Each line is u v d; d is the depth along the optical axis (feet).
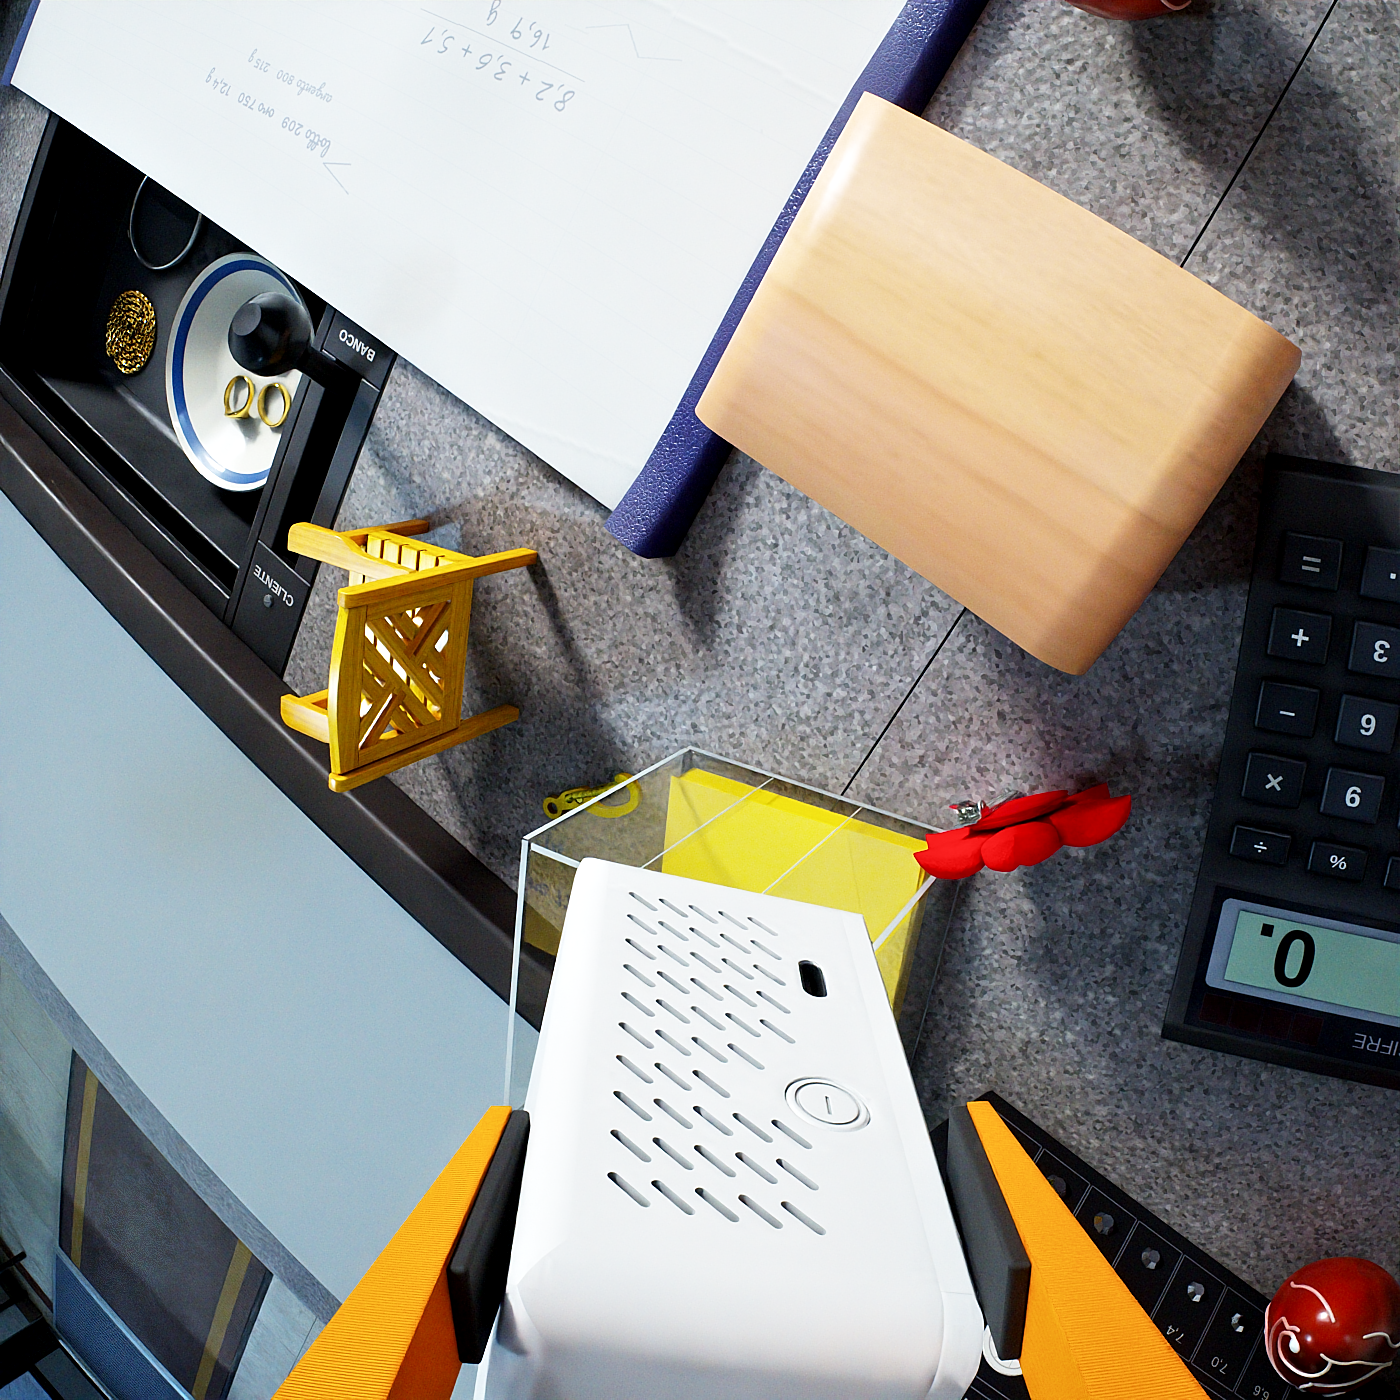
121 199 1.756
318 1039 1.210
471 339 1.245
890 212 0.697
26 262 1.701
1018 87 0.934
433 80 1.184
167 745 1.450
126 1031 1.088
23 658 1.429
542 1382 0.307
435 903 1.398
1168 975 1.077
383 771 1.170
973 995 1.182
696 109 1.057
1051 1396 0.264
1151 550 0.690
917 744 1.144
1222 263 0.898
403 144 1.224
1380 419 0.868
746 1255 0.328
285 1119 1.108
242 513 1.746
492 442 1.291
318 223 1.309
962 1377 0.314
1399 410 0.858
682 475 1.153
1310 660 0.895
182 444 1.714
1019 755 1.097
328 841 1.463
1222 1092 1.077
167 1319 9.776
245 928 1.281
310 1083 1.159
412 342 1.284
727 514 1.178
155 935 1.205
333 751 1.114
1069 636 0.719
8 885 1.143
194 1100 1.069
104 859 1.248
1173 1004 0.983
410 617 1.147
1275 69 0.823
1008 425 0.699
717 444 1.138
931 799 1.151
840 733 1.180
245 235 1.371
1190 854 1.040
